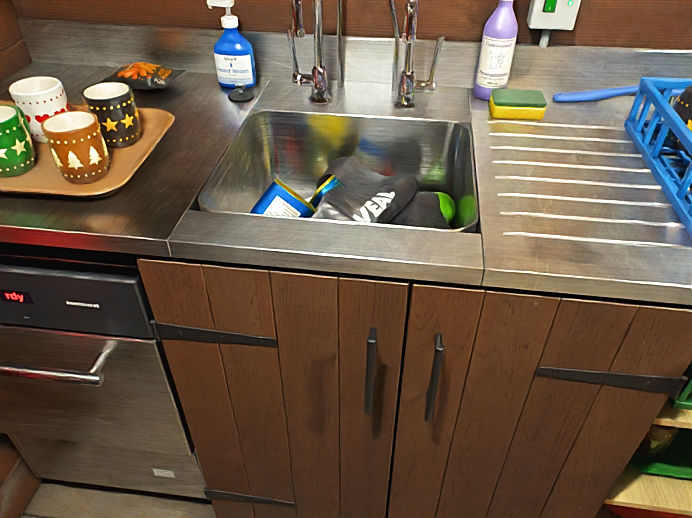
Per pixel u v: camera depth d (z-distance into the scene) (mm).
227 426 1010
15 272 845
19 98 875
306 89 1129
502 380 826
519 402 853
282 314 799
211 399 962
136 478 1290
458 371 827
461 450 958
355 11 1085
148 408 1034
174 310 826
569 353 770
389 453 995
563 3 986
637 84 1089
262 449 1045
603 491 977
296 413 954
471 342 783
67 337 928
